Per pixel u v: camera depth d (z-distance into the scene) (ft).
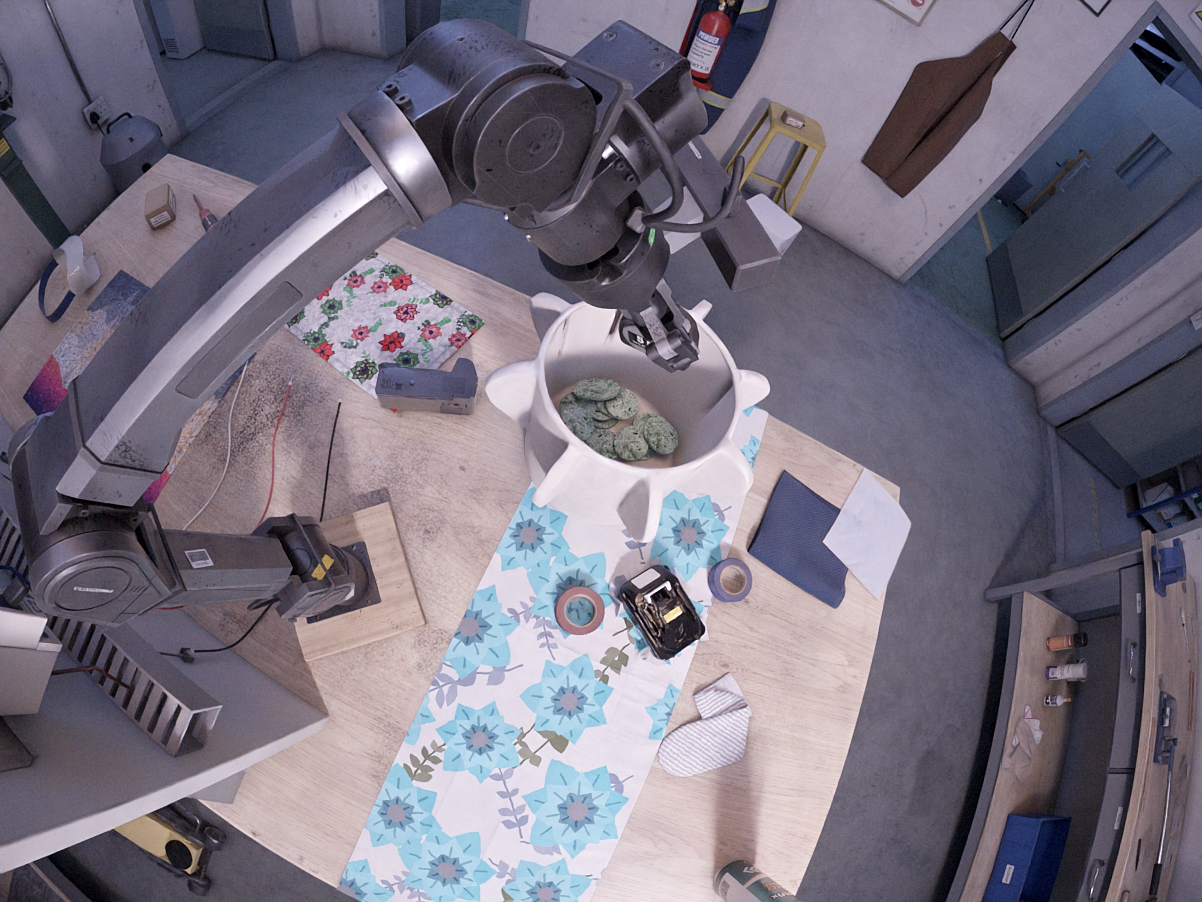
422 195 0.490
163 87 4.892
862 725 4.734
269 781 1.332
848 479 2.508
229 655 1.429
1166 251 4.493
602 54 0.599
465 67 0.429
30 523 0.359
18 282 3.886
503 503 2.038
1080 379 7.106
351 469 1.932
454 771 1.550
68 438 0.378
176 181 2.303
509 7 10.068
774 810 1.720
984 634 5.609
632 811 1.625
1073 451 8.053
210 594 0.833
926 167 5.874
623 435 2.176
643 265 0.895
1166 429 6.140
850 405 6.592
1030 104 4.413
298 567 1.244
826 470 2.495
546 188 0.593
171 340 0.401
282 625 1.606
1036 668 4.674
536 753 1.652
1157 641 2.791
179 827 2.515
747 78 6.323
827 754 1.871
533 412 1.701
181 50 6.763
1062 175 10.599
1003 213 12.413
